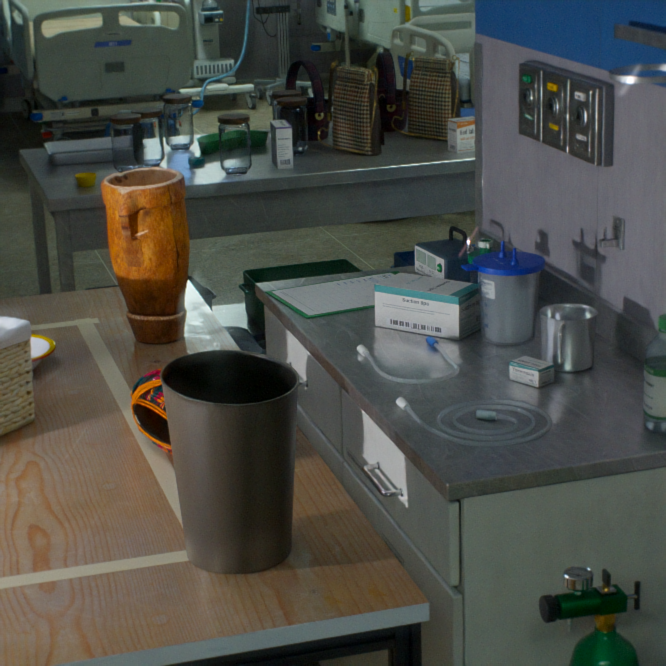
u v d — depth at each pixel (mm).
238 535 2387
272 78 11915
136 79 9279
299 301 3388
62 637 2246
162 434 2958
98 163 4943
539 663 2580
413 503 2642
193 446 2350
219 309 5491
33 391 3262
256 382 2517
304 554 2479
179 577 2416
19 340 3004
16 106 11419
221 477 2345
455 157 4845
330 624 2275
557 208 3269
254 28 11772
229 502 2361
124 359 3444
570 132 3081
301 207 4727
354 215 4783
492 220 3629
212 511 2378
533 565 2522
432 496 2539
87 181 4598
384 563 2439
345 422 2997
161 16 10115
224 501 2362
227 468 2336
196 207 4632
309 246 7370
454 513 2471
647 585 2598
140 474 2815
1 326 3061
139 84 9292
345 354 3045
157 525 2603
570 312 2963
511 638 2550
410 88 5157
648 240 2893
